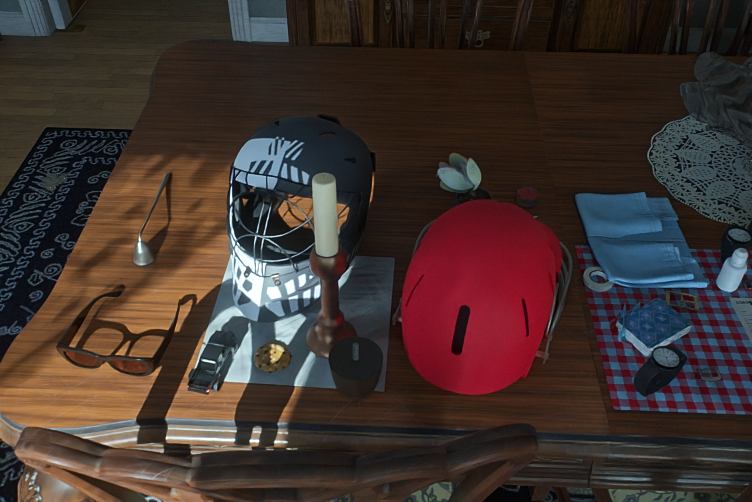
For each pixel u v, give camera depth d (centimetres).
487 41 285.3
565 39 283.4
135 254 117.5
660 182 134.8
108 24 351.6
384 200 130.7
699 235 124.2
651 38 281.7
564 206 129.7
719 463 95.8
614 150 142.3
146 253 117.4
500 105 154.1
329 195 87.1
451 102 154.9
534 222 98.8
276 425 96.9
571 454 96.1
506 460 70.8
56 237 238.8
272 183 103.6
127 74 316.9
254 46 172.6
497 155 140.9
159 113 151.1
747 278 116.6
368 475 67.3
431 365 93.2
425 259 94.0
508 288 89.2
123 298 112.8
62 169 265.8
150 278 116.0
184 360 104.0
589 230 123.1
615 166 138.5
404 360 104.2
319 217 89.4
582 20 278.1
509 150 142.1
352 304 112.0
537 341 94.6
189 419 96.9
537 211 128.6
